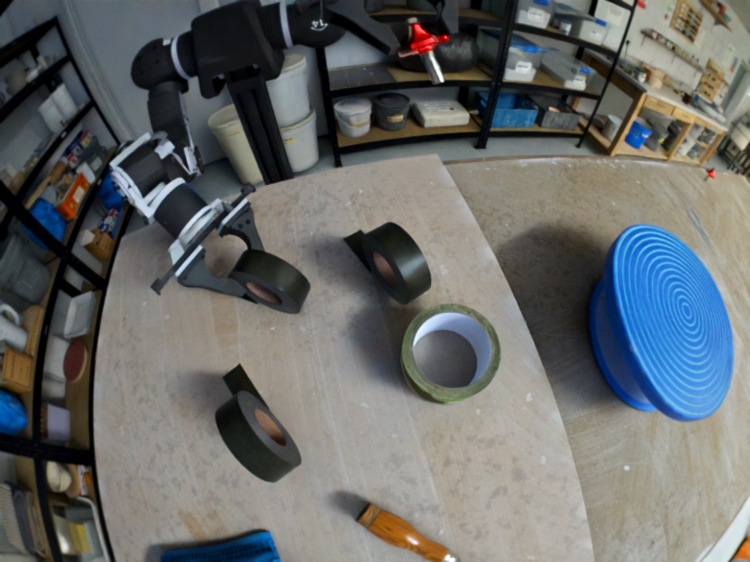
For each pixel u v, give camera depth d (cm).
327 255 40.3
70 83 79.8
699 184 56.9
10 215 52.0
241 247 41.5
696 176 59.1
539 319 37.1
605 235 44.1
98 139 128.6
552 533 22.4
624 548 20.1
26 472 39.5
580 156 55.6
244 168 167.4
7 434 34.8
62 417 81.4
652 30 109.0
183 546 21.3
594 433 29.2
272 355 33.8
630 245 30.5
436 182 46.9
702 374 21.5
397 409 30.7
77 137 108.2
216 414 22.9
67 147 100.5
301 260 40.0
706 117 130.7
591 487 25.8
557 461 26.7
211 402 30.8
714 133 190.1
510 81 146.9
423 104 180.1
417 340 33.9
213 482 26.2
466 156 191.2
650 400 22.8
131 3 65.1
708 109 131.3
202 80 35.3
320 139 204.2
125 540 19.7
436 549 21.6
